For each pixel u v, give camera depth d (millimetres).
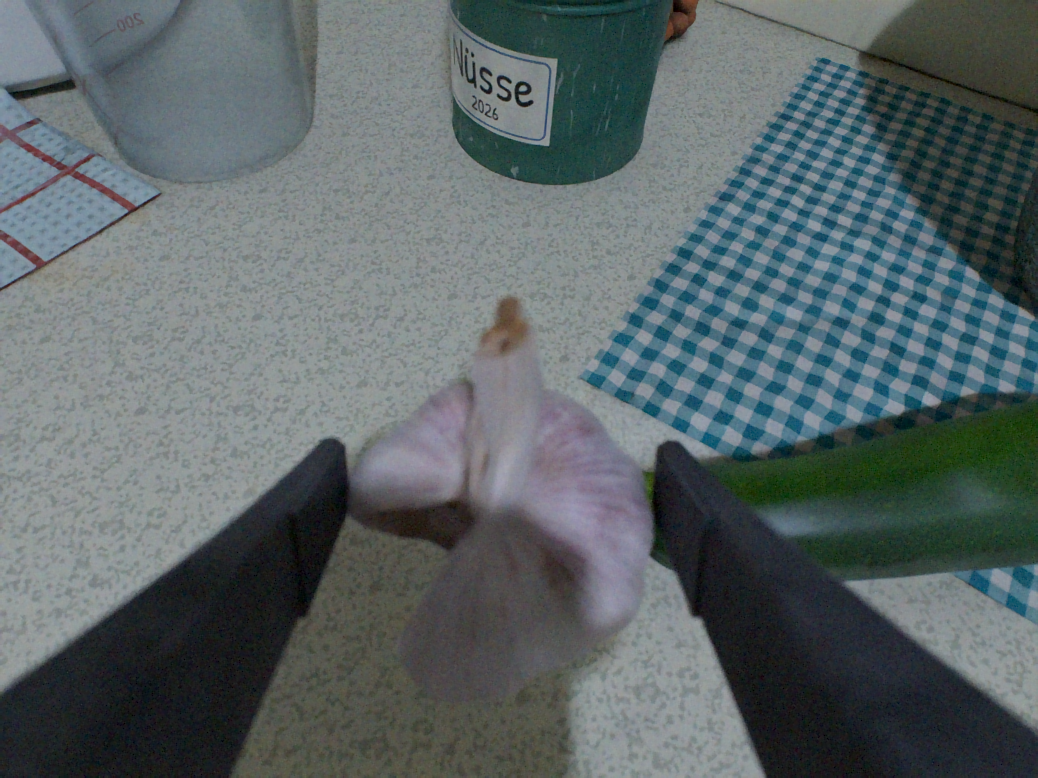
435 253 285
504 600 100
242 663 76
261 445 228
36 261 269
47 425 228
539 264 284
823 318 272
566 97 278
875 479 186
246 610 77
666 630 199
